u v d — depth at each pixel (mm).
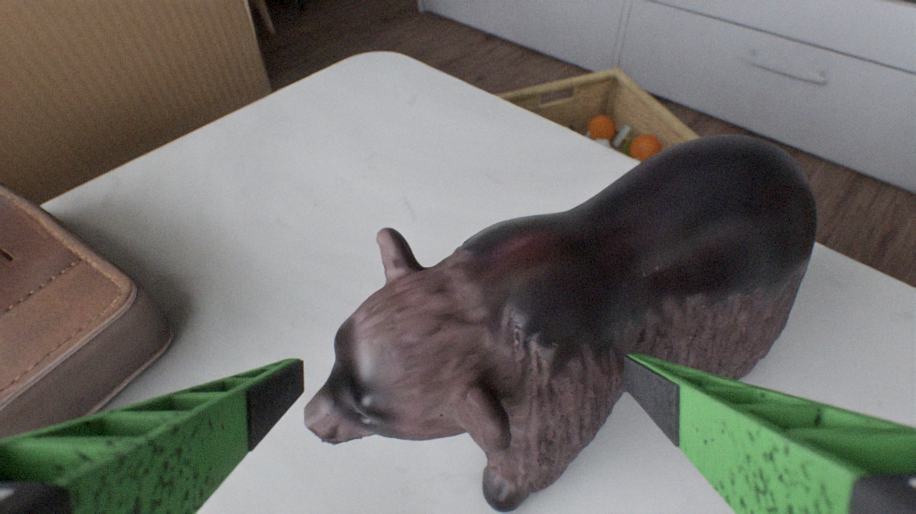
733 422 81
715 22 1367
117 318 196
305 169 316
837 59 1214
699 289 140
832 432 70
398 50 1968
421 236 270
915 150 1207
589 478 182
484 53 1916
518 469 158
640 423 195
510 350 124
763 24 1286
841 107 1268
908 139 1204
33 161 351
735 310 148
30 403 178
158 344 218
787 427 82
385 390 119
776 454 70
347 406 127
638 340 143
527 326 124
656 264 137
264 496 183
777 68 1287
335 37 2078
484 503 178
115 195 307
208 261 265
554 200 285
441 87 376
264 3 2041
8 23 297
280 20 2227
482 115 348
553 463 152
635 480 181
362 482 185
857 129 1271
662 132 1287
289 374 125
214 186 309
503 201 286
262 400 108
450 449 192
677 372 111
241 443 100
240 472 190
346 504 180
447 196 292
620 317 133
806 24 1218
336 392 130
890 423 73
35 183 361
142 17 350
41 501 54
